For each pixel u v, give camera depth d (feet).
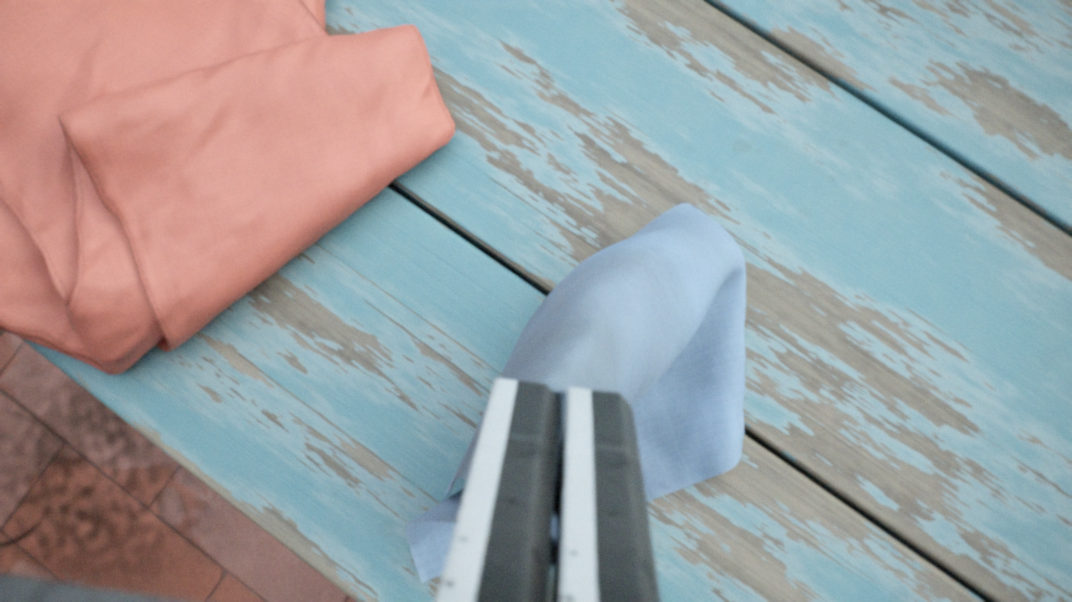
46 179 0.944
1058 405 0.992
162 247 0.946
